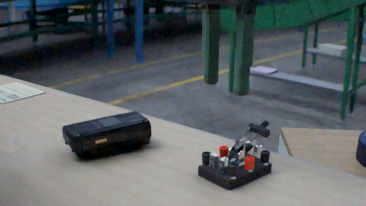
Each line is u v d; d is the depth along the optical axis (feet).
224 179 1.689
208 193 1.665
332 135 3.301
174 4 31.734
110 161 1.918
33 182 1.709
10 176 1.751
